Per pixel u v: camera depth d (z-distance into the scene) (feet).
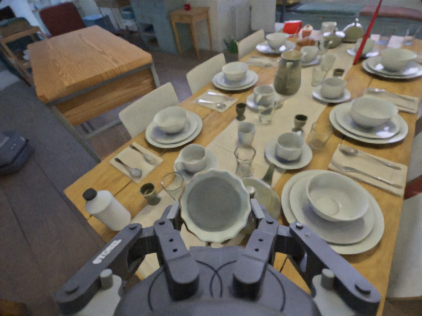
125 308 0.242
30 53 3.832
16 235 4.794
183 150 2.201
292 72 2.823
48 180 5.934
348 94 2.802
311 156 2.115
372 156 2.090
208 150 2.373
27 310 3.617
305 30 4.479
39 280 4.021
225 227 0.586
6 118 8.959
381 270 1.427
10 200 5.582
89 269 0.302
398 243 1.693
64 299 0.252
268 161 2.236
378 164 2.016
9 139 6.184
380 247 1.526
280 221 1.759
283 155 2.090
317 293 0.282
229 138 2.572
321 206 1.727
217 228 0.615
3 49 9.648
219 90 3.437
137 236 0.400
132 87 3.181
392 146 2.169
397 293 1.311
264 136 2.518
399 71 3.088
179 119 2.801
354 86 3.033
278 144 2.062
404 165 1.962
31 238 4.690
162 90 3.297
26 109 9.321
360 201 1.558
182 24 10.840
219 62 3.972
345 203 1.687
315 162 2.148
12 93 10.865
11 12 14.199
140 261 0.414
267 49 4.312
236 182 0.543
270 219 0.434
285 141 2.270
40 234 4.732
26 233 4.798
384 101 2.295
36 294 3.850
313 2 10.202
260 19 8.069
